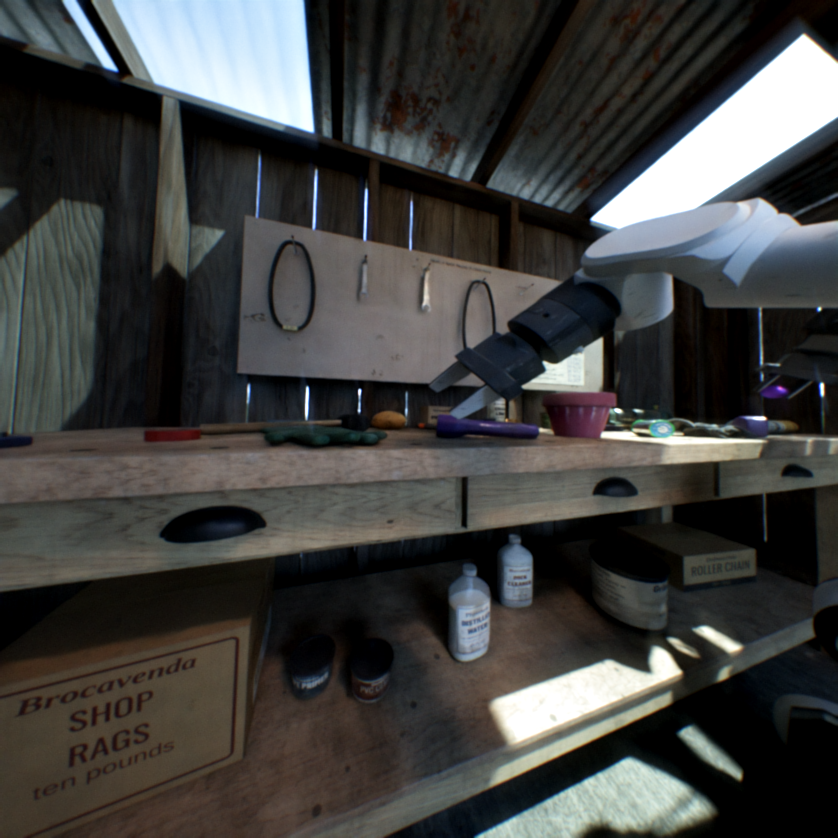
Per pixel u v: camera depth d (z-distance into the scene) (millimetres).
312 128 978
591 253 250
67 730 320
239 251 889
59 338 749
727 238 180
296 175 950
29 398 728
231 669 384
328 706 459
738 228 178
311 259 858
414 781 366
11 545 250
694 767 523
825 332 569
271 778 367
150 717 349
